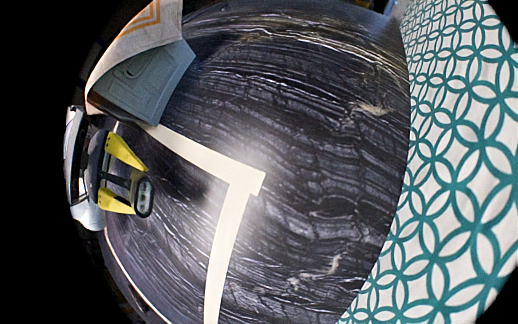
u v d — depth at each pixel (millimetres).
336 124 189
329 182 173
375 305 92
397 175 174
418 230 108
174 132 189
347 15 266
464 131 79
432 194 109
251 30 245
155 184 168
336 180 173
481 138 56
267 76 208
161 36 106
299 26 244
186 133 188
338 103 196
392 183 172
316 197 169
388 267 120
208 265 144
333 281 143
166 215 158
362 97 199
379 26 259
